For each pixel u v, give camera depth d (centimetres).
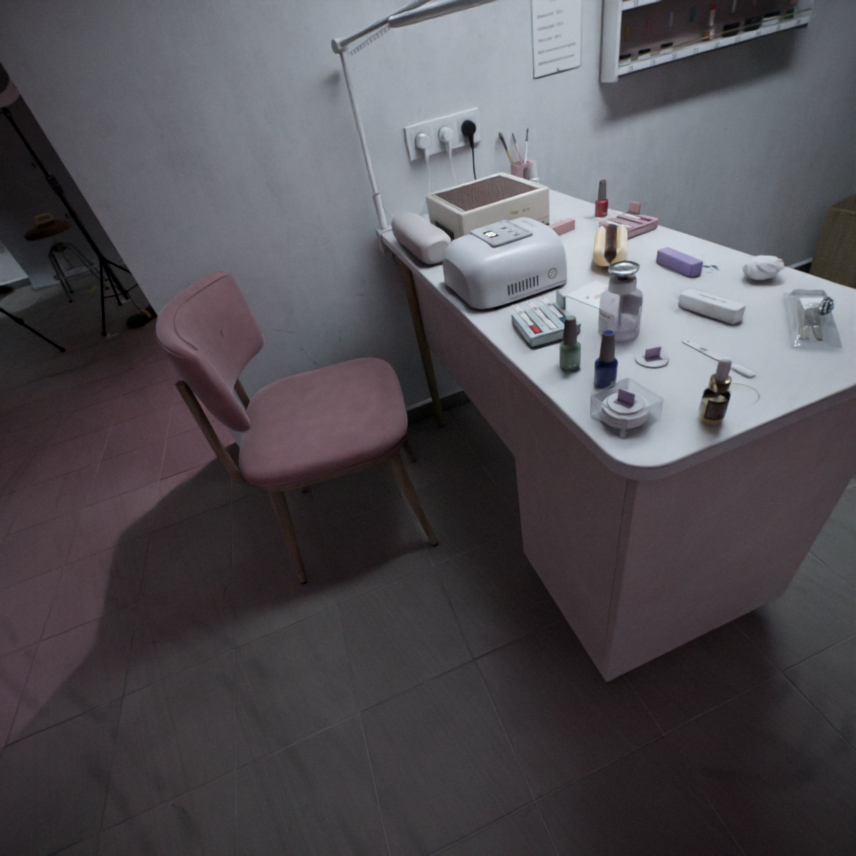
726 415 56.4
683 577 79.0
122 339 316.7
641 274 87.6
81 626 143.9
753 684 99.9
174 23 102.7
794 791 86.1
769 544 83.5
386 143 129.8
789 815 83.9
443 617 124.3
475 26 121.2
